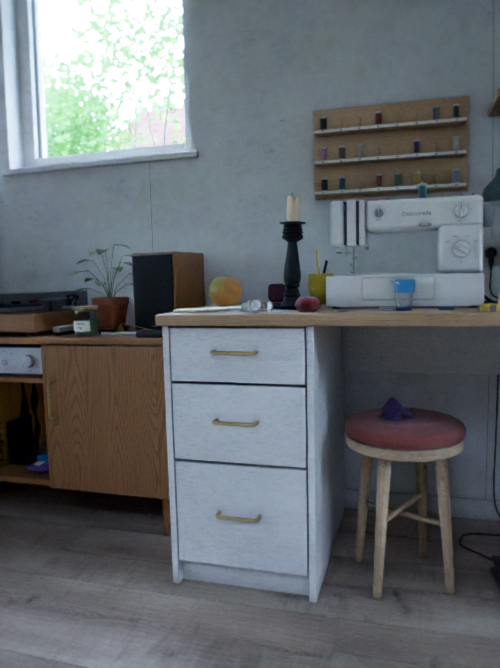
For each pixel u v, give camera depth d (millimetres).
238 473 1483
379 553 1463
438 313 1283
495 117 1786
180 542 1555
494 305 1282
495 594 1473
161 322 1477
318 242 1991
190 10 2027
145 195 2156
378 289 1497
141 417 1781
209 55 2026
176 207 2126
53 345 1857
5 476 1985
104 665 1239
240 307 1575
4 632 1362
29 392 2226
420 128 1842
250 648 1288
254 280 2072
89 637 1339
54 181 2262
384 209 1501
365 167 1906
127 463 1814
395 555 1701
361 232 1521
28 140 2377
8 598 1512
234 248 2080
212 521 1520
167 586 1561
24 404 2197
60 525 1968
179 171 2107
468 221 1446
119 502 2164
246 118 2014
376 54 1866
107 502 2166
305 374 1410
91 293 2270
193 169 2091
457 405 1918
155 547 1793
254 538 1491
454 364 1806
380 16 1849
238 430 1469
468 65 1791
